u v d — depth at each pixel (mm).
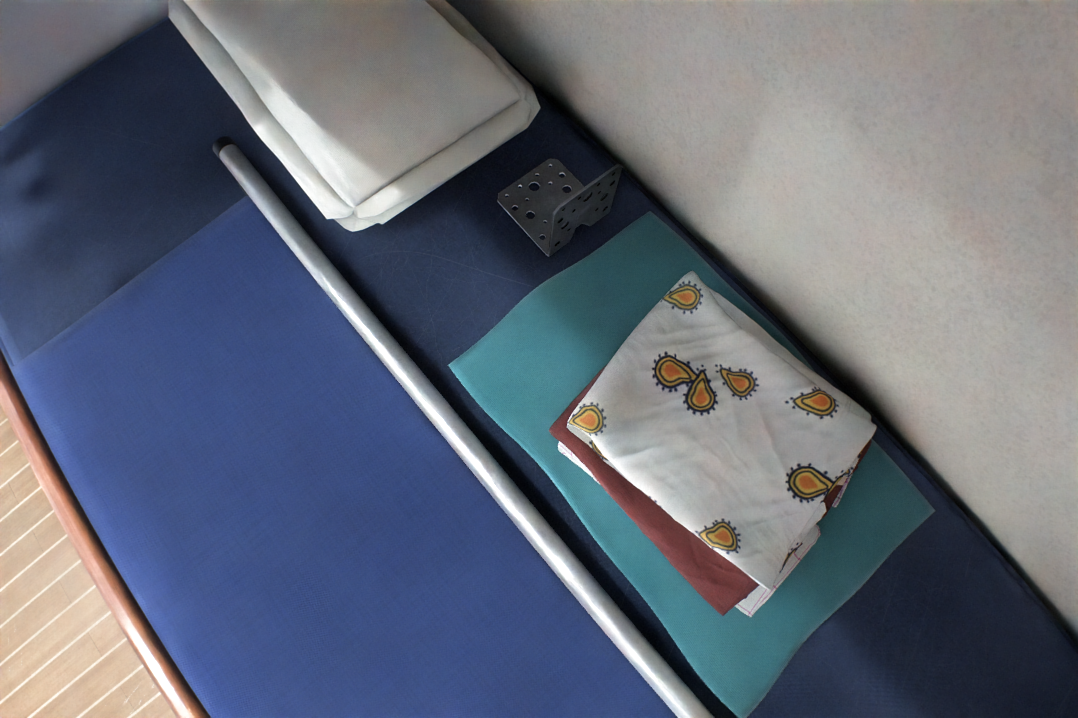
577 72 700
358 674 541
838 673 551
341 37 644
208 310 647
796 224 575
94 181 697
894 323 550
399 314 653
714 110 564
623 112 680
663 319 611
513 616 559
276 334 640
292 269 662
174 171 703
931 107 387
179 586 556
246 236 673
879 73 403
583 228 691
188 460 596
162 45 766
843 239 537
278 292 654
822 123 473
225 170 704
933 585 577
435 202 697
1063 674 547
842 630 563
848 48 410
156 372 624
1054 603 585
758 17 454
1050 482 499
